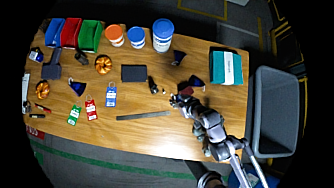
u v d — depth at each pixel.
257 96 1.013
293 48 3.404
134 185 1.472
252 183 1.195
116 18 1.729
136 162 1.512
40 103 0.699
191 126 0.770
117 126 0.731
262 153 0.957
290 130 1.086
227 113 0.802
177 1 1.858
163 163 1.540
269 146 1.214
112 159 1.490
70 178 1.401
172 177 1.526
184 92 0.729
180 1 1.862
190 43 0.841
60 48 0.723
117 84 0.762
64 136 0.692
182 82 0.801
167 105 0.773
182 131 0.761
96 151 1.483
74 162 1.436
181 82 0.800
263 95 1.517
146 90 0.773
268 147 1.169
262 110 1.499
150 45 0.813
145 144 0.732
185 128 0.765
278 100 1.293
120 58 0.784
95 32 0.714
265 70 1.074
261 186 1.075
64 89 0.727
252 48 1.876
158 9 1.807
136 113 0.750
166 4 1.832
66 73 0.740
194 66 0.822
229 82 0.765
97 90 0.746
